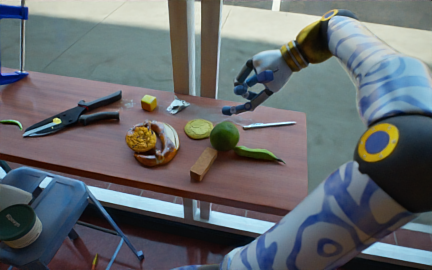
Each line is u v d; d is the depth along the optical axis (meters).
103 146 0.707
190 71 0.872
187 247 1.595
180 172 0.659
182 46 0.796
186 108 0.825
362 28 0.420
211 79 0.879
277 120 0.804
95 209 1.631
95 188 1.618
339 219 0.272
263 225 1.498
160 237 1.630
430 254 1.409
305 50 0.511
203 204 1.410
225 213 1.606
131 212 1.585
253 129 0.773
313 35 0.502
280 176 0.662
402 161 0.234
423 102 0.266
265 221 1.579
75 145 0.705
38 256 0.800
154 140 0.683
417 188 0.231
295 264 0.299
